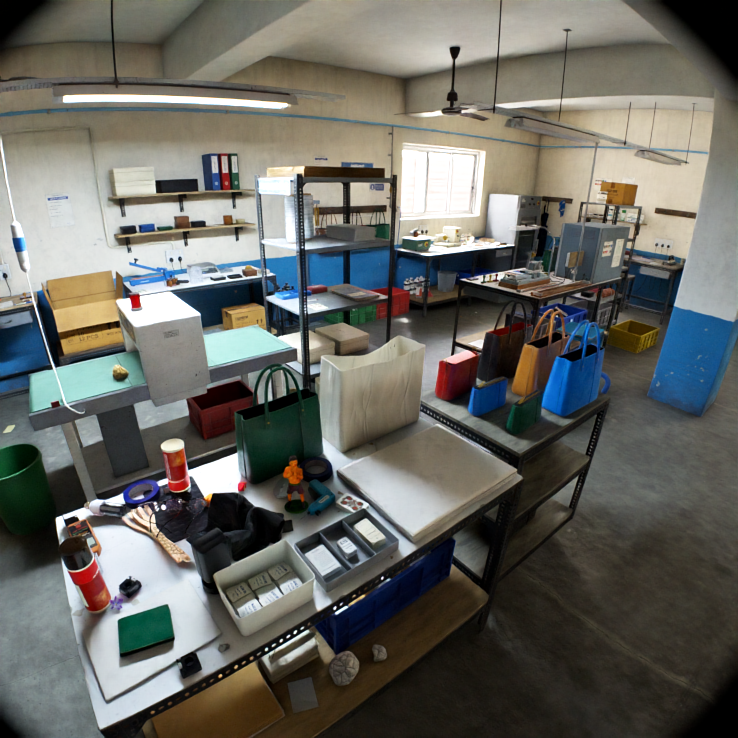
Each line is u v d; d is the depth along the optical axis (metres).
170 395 2.340
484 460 1.465
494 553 1.706
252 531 1.113
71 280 3.753
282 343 2.774
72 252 3.772
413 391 1.677
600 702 1.461
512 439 1.567
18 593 1.858
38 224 3.516
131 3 2.534
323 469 1.464
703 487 2.604
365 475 1.387
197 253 4.500
